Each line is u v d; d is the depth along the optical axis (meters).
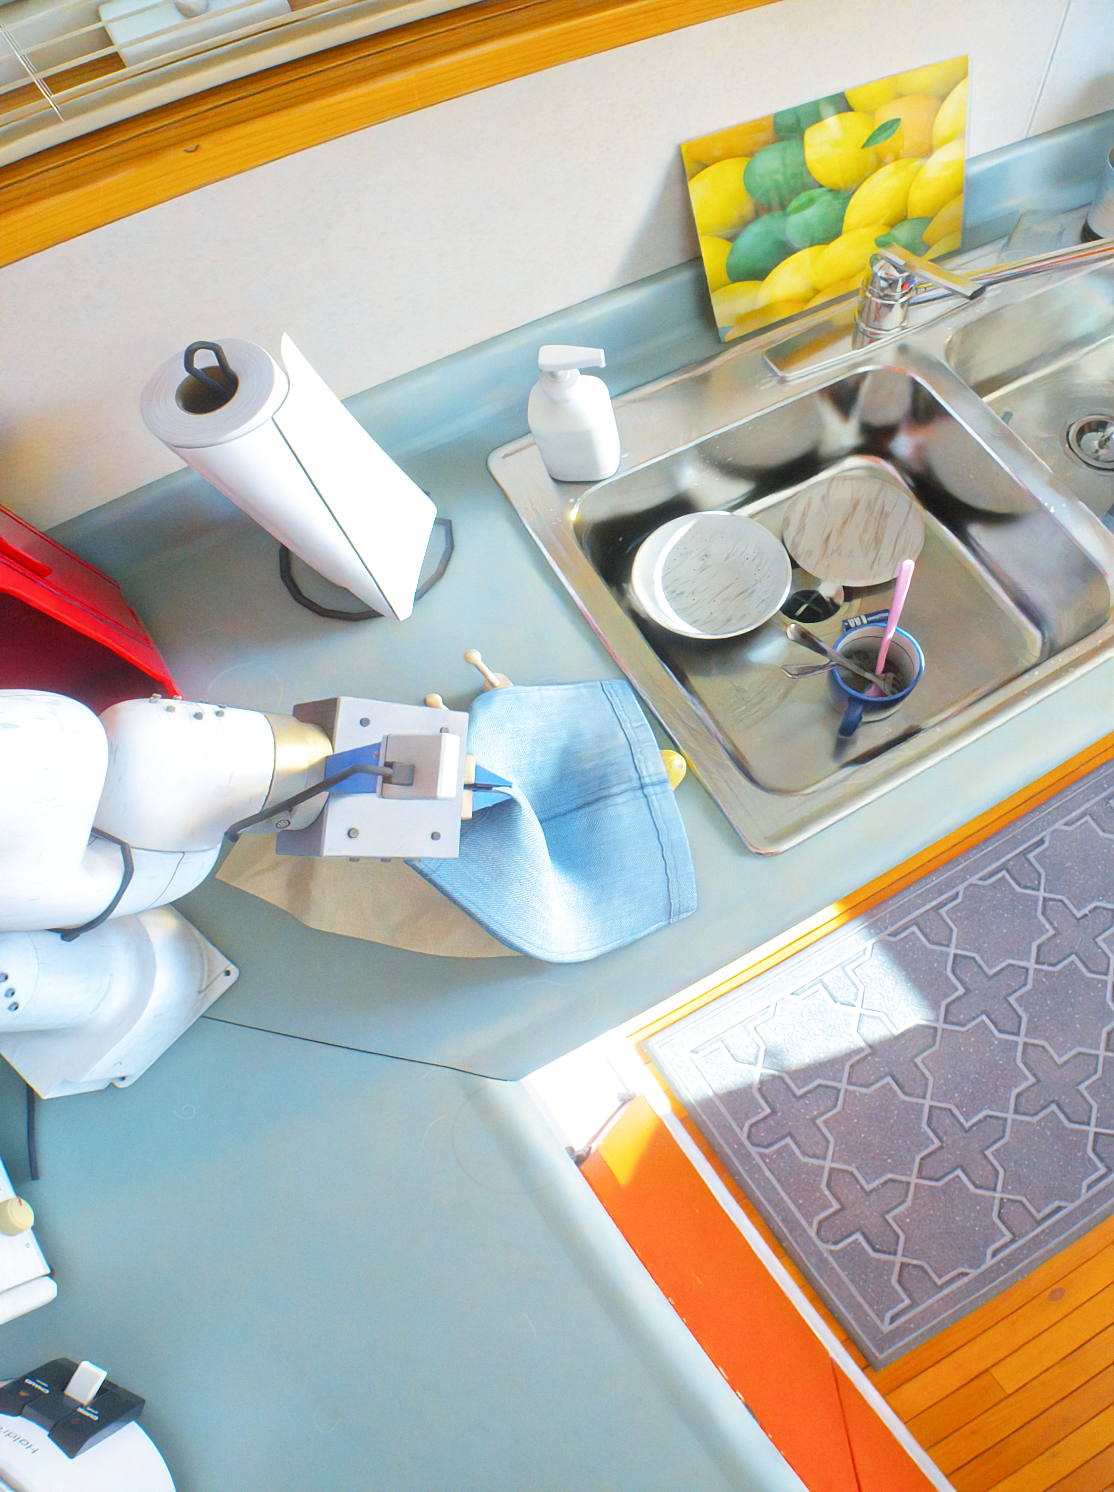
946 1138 1.325
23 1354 0.522
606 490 0.909
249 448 0.597
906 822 0.761
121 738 0.460
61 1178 0.586
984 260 1.062
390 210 0.691
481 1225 0.600
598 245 0.846
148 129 0.533
